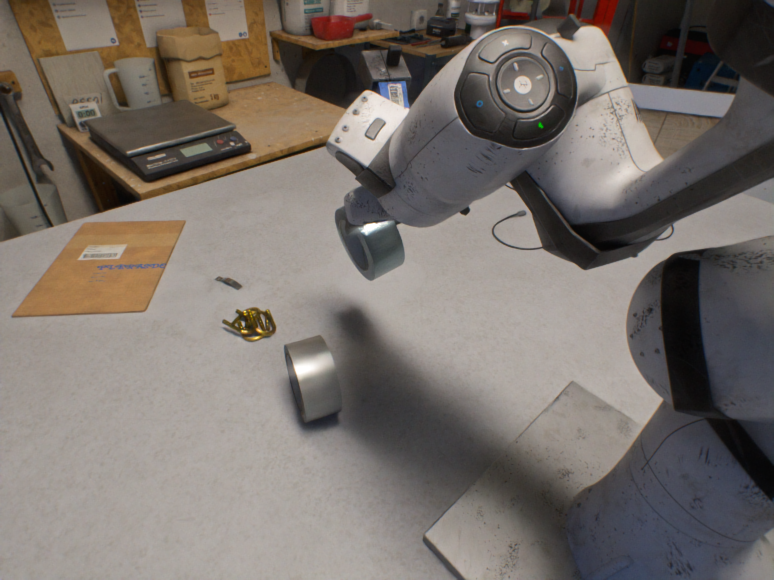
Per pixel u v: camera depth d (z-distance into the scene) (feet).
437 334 2.482
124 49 4.669
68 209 5.027
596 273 2.983
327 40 5.412
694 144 0.771
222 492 1.761
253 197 3.587
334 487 1.794
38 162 4.427
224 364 2.257
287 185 3.769
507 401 2.153
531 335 2.506
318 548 1.619
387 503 1.754
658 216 0.885
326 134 4.674
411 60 7.797
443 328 2.521
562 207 1.073
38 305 2.511
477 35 7.029
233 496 1.750
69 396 2.074
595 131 1.003
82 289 2.630
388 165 1.173
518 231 3.353
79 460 1.838
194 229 3.195
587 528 1.542
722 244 3.329
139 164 3.672
